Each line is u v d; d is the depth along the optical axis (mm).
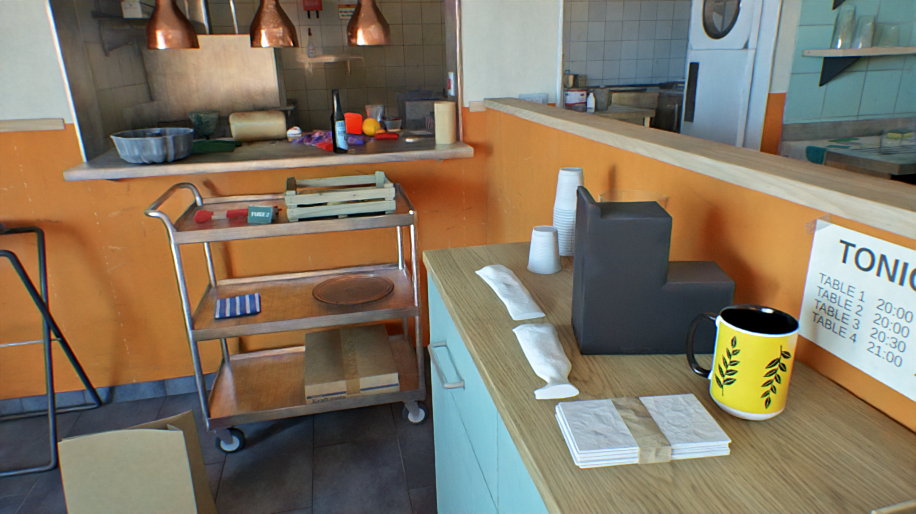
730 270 997
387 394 2146
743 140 2829
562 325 981
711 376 760
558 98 2457
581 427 682
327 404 2105
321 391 2101
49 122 2085
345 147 2190
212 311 2110
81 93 2158
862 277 746
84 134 2149
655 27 6575
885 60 2745
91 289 2298
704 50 2976
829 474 630
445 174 2464
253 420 2062
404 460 2059
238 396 2191
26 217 2169
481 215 2556
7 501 1918
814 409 741
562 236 1298
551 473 640
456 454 1205
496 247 1378
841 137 2817
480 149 2464
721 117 2895
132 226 2258
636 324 865
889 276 710
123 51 3025
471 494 1082
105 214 2224
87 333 2346
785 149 2724
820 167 910
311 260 2453
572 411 713
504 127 2187
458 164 2463
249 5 5635
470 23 2298
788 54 2638
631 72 6677
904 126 2876
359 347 2341
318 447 2138
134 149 2010
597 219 812
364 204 2016
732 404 721
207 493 1768
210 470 2034
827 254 796
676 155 1099
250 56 3452
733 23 2746
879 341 731
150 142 2006
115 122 2810
